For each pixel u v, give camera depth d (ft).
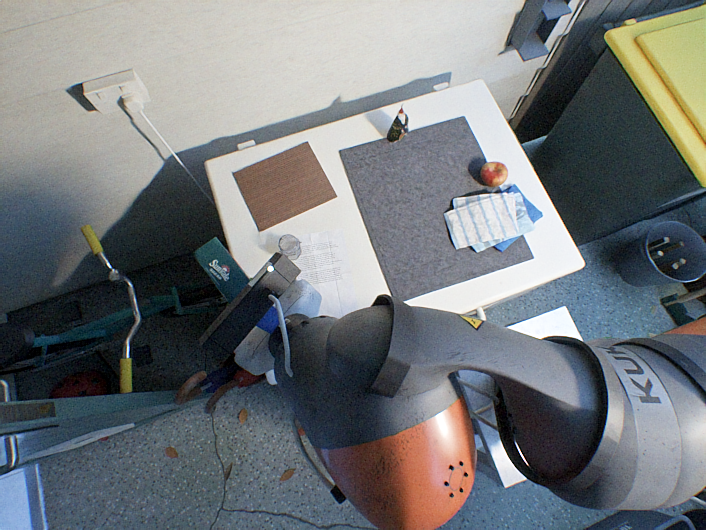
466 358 0.940
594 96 4.179
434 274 3.236
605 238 6.332
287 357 1.175
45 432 2.654
